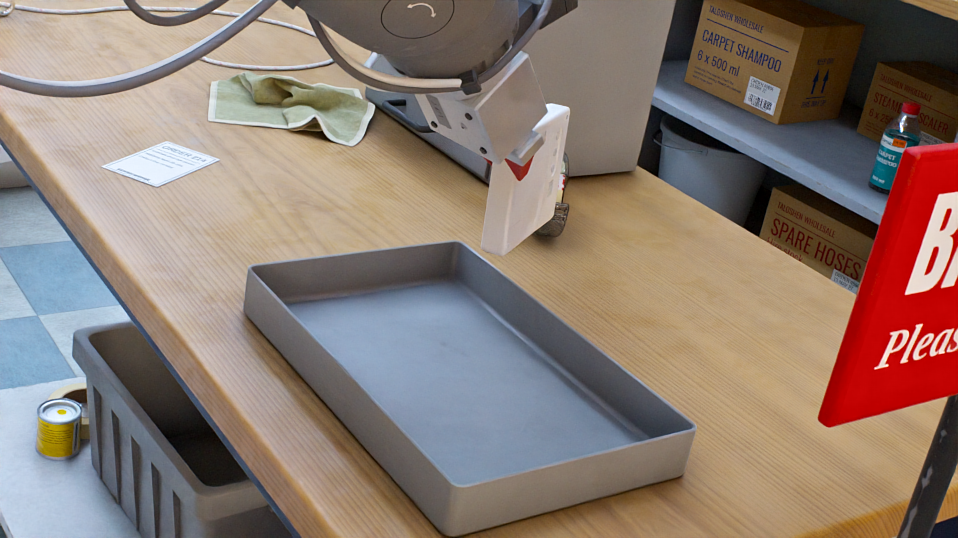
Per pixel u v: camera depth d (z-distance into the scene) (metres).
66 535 1.638
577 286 1.135
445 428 0.884
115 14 1.676
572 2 0.929
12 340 2.384
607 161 1.393
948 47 2.964
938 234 0.664
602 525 0.816
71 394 1.895
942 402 1.041
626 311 1.104
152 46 1.576
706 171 3.047
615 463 0.832
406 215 1.220
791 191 2.985
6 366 2.301
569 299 1.108
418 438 0.867
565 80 1.312
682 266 1.211
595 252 1.209
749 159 3.017
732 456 0.916
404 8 0.731
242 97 1.442
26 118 1.297
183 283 1.026
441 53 0.824
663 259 1.219
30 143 1.240
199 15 0.736
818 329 1.130
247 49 1.625
